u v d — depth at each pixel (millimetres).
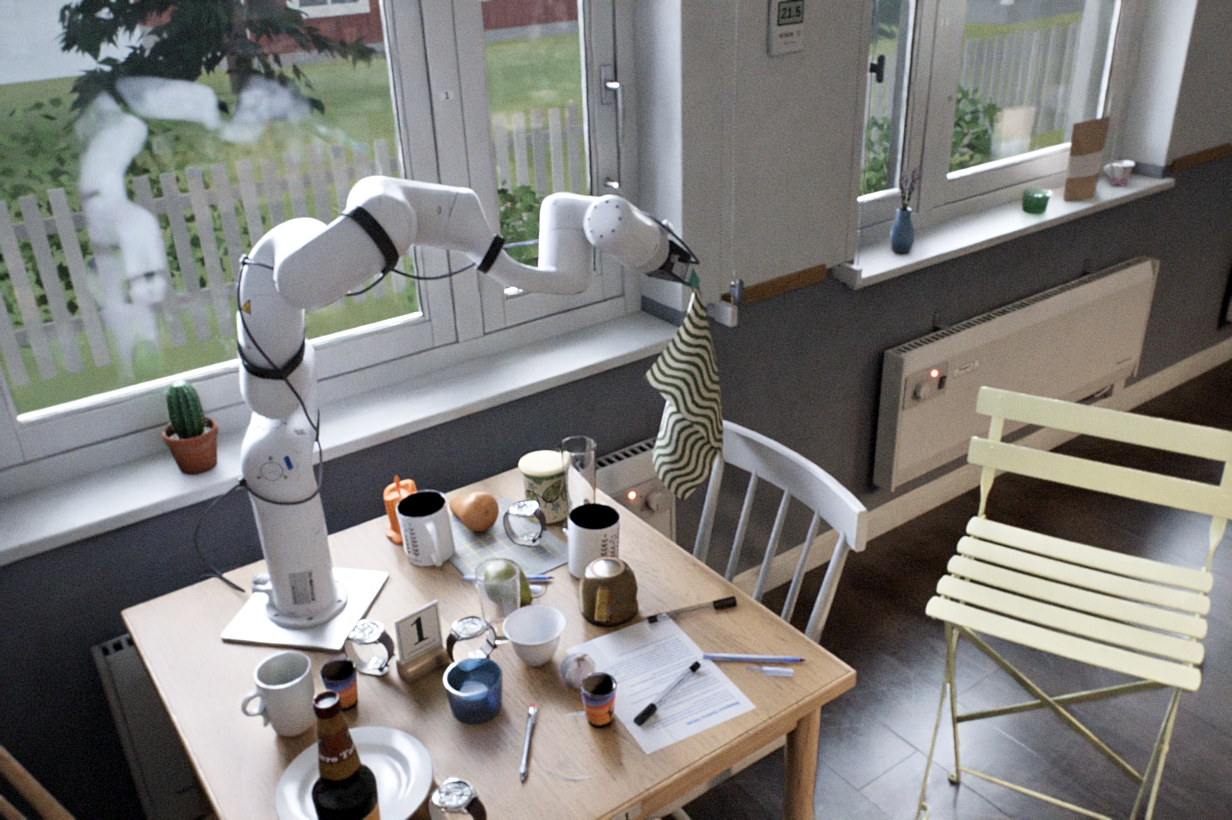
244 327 1364
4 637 1706
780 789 2235
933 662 2580
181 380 1893
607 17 2138
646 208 2329
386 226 1305
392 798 1276
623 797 1275
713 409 1761
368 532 1824
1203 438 1604
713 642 1529
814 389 2693
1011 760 2286
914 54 2712
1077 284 3153
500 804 1272
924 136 2840
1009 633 1507
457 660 1512
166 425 1898
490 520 1788
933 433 2908
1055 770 2257
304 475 1492
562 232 1440
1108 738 2335
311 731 1393
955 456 3034
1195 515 3124
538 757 1338
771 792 2228
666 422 1781
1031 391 3137
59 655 1771
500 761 1334
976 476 3289
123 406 1843
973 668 2555
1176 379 3882
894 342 2821
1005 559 1668
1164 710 2407
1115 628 1509
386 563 1738
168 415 1797
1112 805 2168
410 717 1411
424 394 2085
